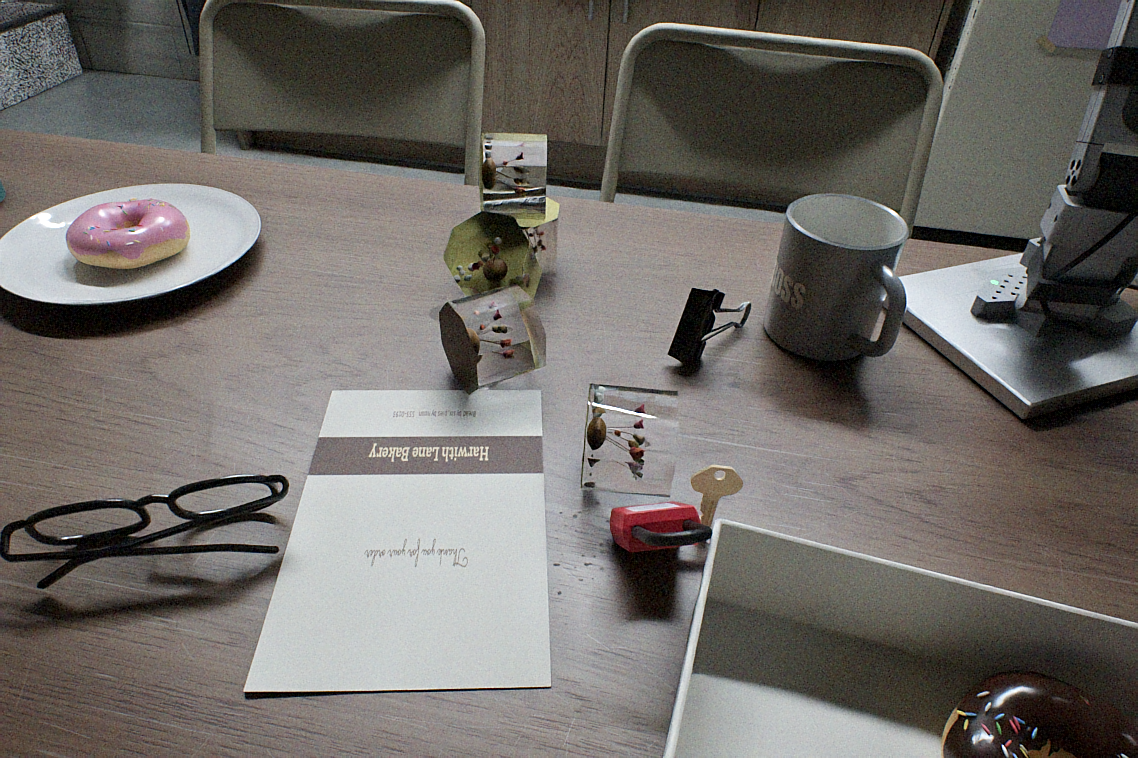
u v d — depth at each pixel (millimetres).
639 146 1137
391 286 629
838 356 564
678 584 412
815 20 2042
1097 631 338
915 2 1972
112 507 394
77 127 2723
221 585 402
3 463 463
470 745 342
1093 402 544
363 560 416
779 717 353
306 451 479
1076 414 533
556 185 2492
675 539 348
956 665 377
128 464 466
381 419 503
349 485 457
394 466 471
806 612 388
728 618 393
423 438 491
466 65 1175
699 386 542
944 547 438
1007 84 1992
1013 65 1963
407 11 1167
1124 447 508
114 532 419
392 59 1195
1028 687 332
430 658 372
